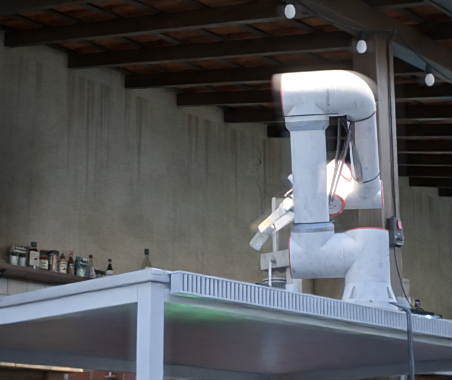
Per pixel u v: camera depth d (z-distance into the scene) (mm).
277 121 8308
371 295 2733
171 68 7593
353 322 2563
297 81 2788
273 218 3274
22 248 6862
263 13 5560
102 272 7373
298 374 4004
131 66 7804
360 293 2742
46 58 7405
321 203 2807
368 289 2742
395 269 4813
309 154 2794
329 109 2786
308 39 6044
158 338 2131
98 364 3495
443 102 7458
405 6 4988
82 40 6646
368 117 2828
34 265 6813
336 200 3065
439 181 10383
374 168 2977
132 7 6229
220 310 2277
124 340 3068
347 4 4936
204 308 2247
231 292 2253
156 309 2141
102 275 7367
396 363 3713
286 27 6240
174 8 6066
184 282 2156
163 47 6875
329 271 2802
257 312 2360
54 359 3370
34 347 3225
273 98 7624
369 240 2781
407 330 2651
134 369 3604
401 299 4731
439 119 7326
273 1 5528
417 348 3283
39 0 6009
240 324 2757
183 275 2161
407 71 6207
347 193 3067
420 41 5374
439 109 7303
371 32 4978
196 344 3166
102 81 7762
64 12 6659
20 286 6898
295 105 2786
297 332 2912
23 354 3288
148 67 7561
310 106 2777
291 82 2789
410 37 5308
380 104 4959
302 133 2795
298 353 3404
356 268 2773
